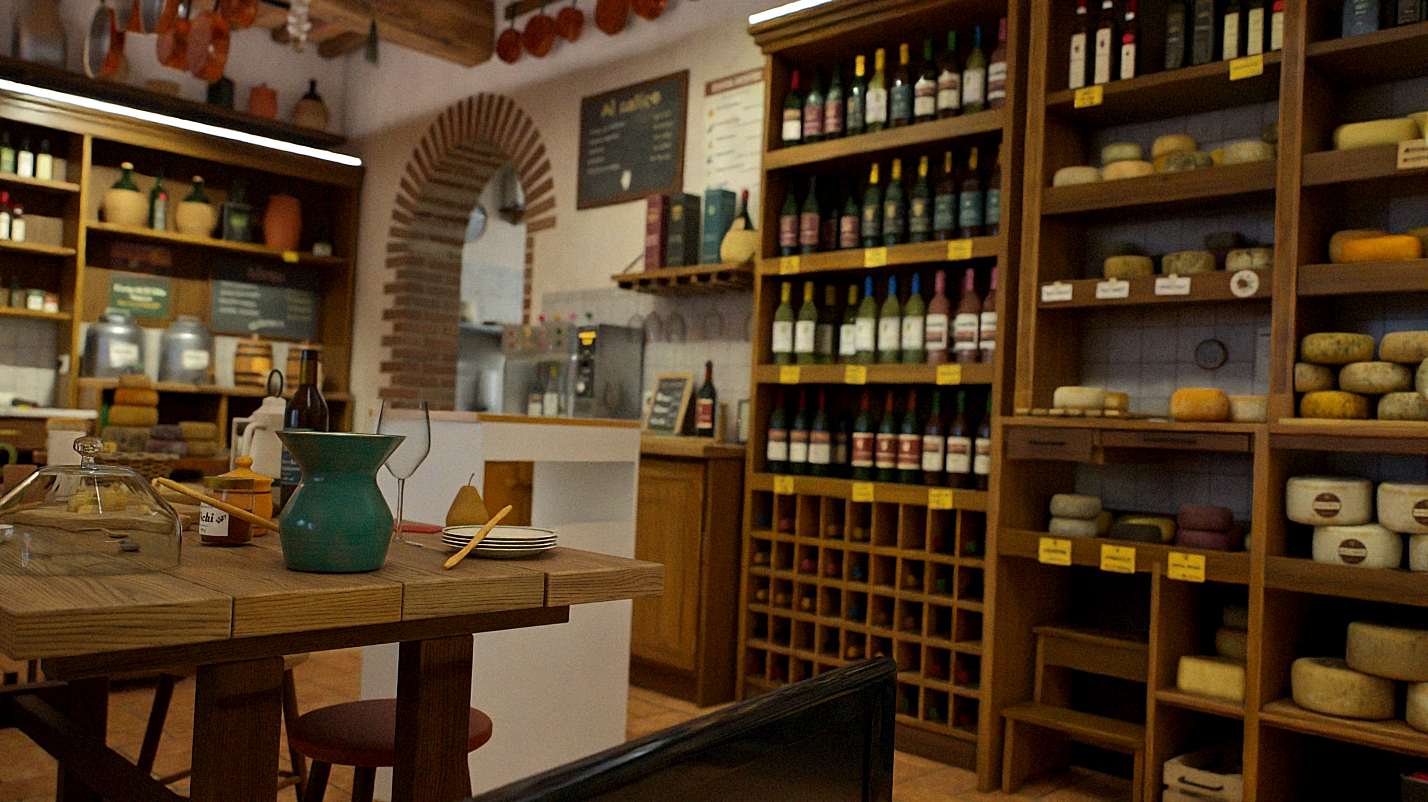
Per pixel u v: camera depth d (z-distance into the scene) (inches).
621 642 121.35
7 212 210.60
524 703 108.50
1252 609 100.94
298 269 258.69
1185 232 124.27
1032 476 124.55
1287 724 98.74
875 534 137.34
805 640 147.00
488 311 297.47
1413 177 108.97
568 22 196.69
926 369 132.17
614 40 196.68
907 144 135.87
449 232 248.99
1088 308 130.96
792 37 148.84
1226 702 103.58
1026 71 127.83
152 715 88.48
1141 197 115.22
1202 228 122.98
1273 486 101.87
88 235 227.52
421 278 245.16
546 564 59.12
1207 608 116.05
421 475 106.63
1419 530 93.39
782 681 148.52
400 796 57.00
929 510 131.61
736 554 153.70
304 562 51.78
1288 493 101.59
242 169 249.63
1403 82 109.95
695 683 151.64
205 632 43.92
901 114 138.84
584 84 202.08
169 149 227.07
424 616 51.19
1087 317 131.90
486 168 242.53
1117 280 116.61
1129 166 117.73
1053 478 128.06
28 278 219.99
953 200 133.91
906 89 138.87
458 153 234.46
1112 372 129.44
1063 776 126.34
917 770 126.02
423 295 245.72
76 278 216.34
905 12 136.12
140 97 226.13
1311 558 103.00
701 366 177.32
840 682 48.29
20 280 219.01
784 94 154.32
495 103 221.80
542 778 33.00
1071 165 129.68
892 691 52.71
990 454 125.68
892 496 134.73
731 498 152.75
